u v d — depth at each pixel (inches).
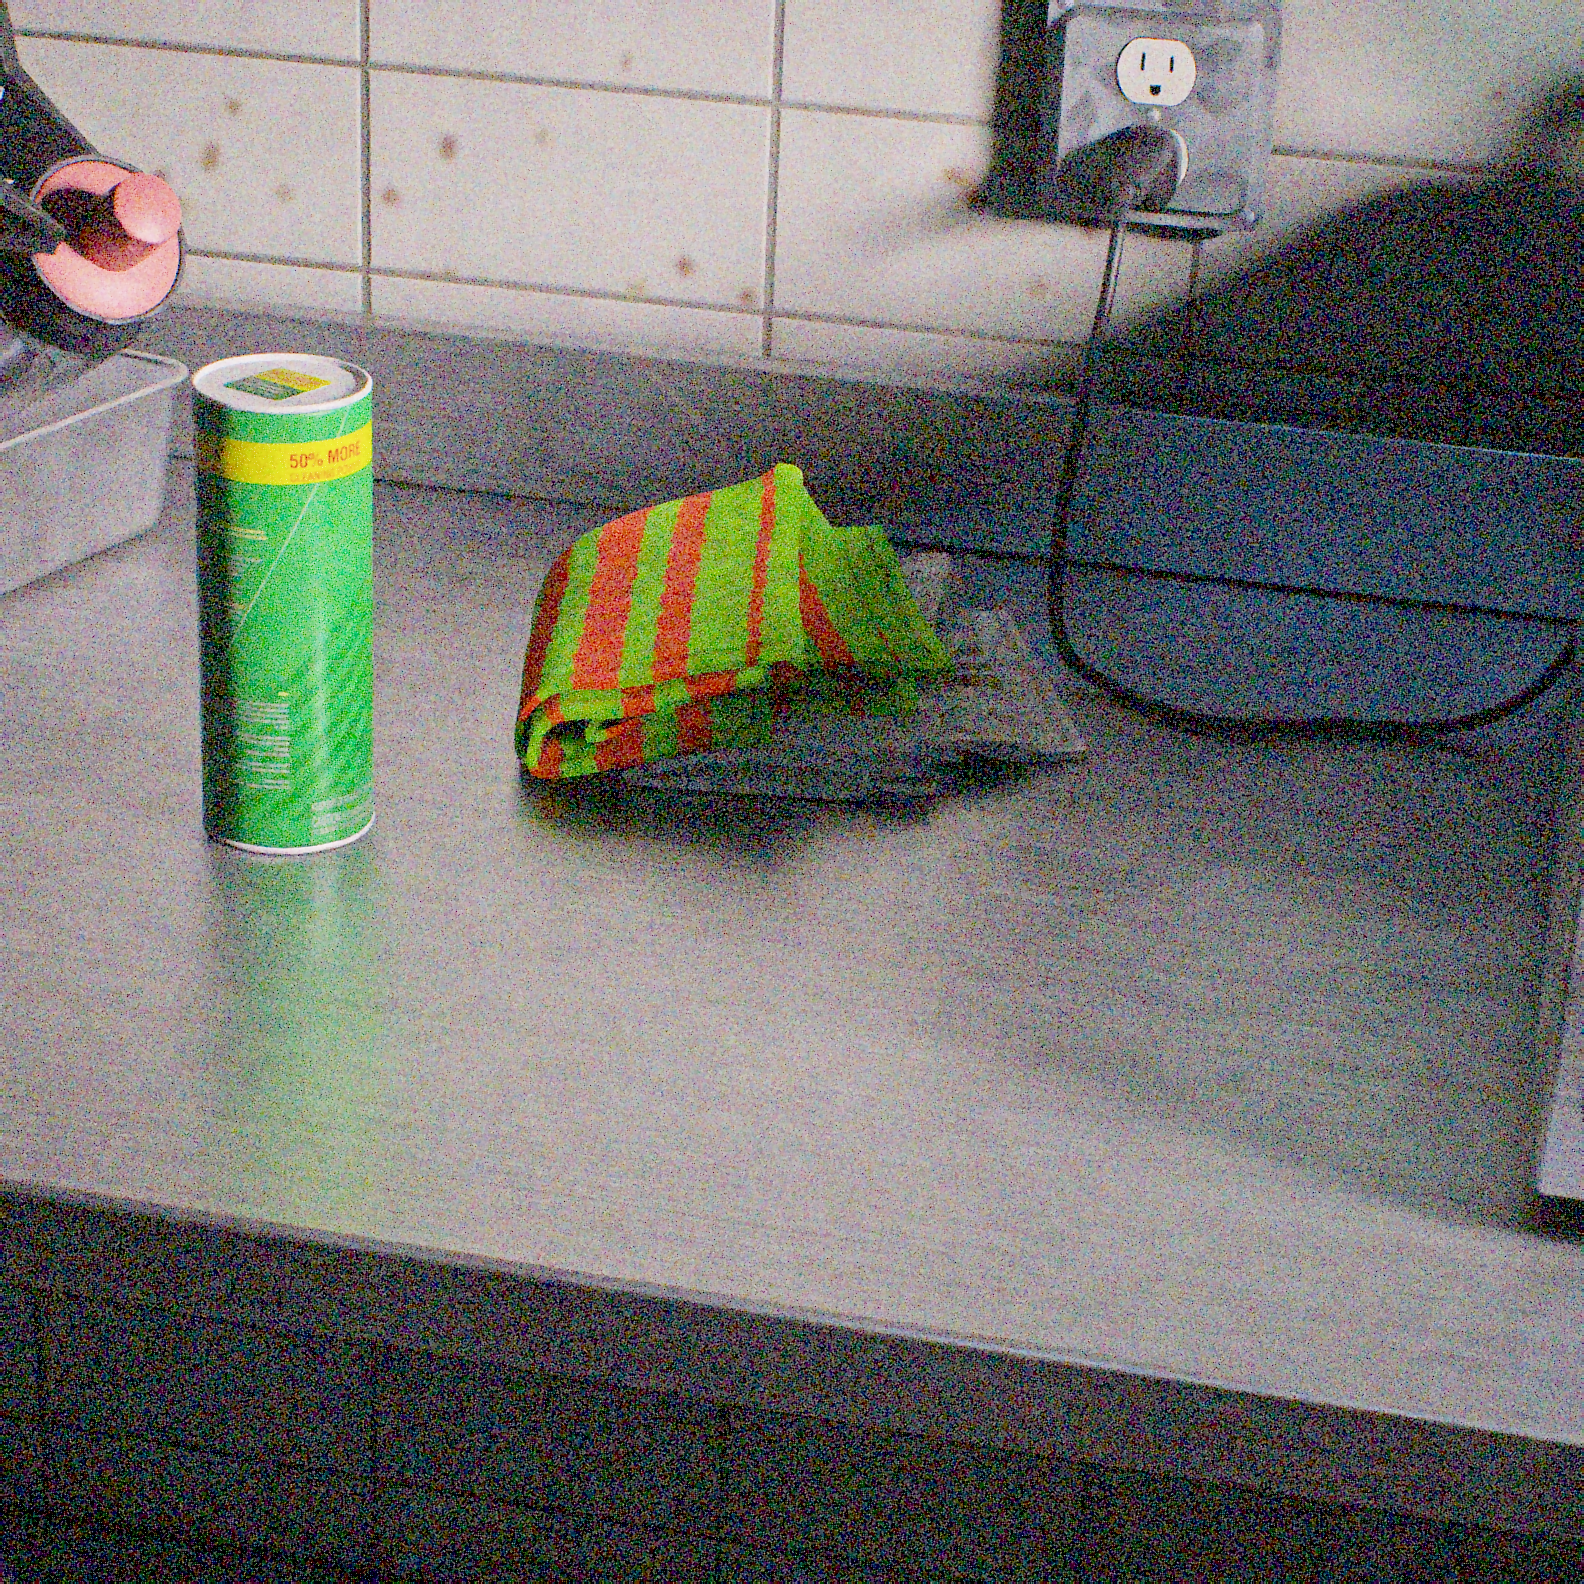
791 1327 43.27
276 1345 79.30
